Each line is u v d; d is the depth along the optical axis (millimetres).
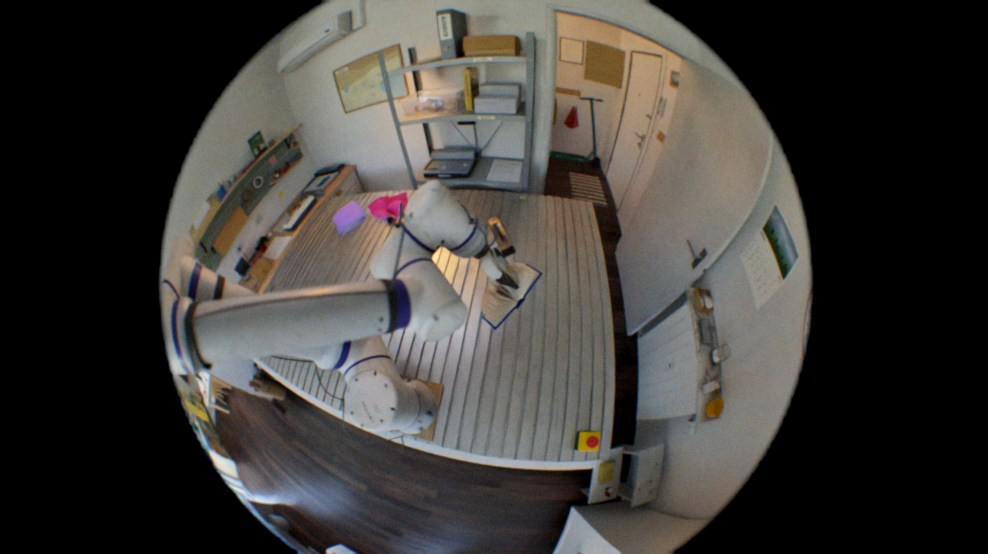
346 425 1392
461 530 944
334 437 1322
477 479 1199
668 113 1043
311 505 846
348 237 1171
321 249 1144
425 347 819
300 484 967
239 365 1067
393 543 793
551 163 3109
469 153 1419
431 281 378
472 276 974
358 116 1325
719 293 765
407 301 338
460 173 1377
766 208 331
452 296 373
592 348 789
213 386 1042
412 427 594
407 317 341
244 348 158
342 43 662
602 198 2623
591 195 2654
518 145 1453
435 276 390
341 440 1316
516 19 617
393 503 1055
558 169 3010
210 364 119
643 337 1419
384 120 1373
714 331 746
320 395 708
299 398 1476
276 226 1413
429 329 353
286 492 827
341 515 880
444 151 1454
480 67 974
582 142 2994
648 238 1459
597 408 660
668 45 340
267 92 661
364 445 1315
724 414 485
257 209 1207
